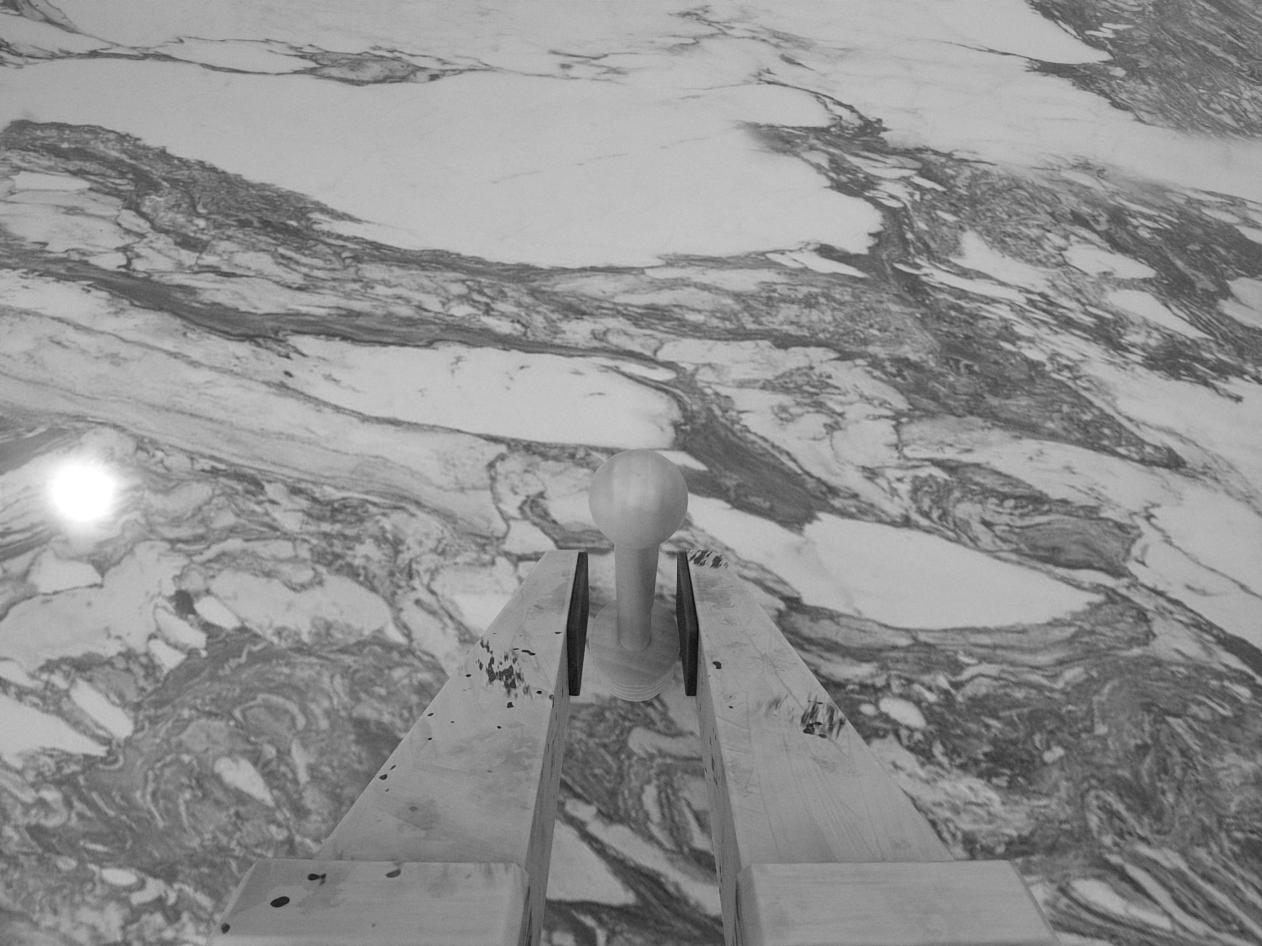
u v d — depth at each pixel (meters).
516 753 0.096
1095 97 0.272
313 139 0.268
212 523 0.203
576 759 0.175
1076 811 0.168
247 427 0.216
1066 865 0.163
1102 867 0.163
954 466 0.207
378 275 0.240
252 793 0.173
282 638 0.189
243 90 0.282
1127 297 0.231
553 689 0.110
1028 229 0.244
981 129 0.265
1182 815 0.167
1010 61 0.281
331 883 0.072
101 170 0.264
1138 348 0.223
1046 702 0.179
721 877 0.096
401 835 0.083
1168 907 0.159
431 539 0.200
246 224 0.251
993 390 0.217
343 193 0.256
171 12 0.305
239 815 0.171
